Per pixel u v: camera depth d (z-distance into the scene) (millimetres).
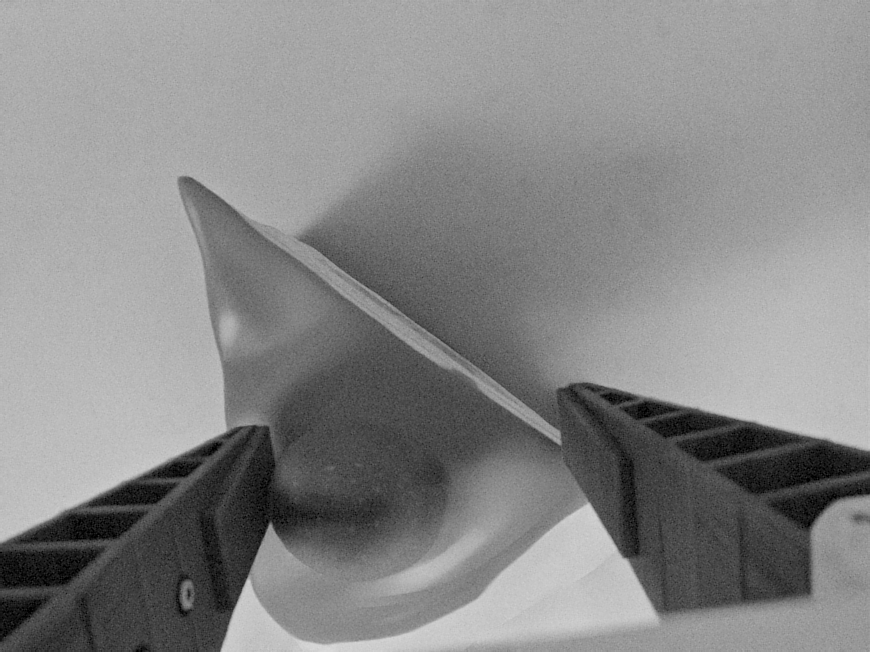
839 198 180
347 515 81
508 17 184
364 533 83
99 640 54
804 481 66
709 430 75
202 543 80
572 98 183
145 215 185
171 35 186
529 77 183
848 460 63
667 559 73
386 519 85
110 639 56
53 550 62
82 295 185
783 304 180
